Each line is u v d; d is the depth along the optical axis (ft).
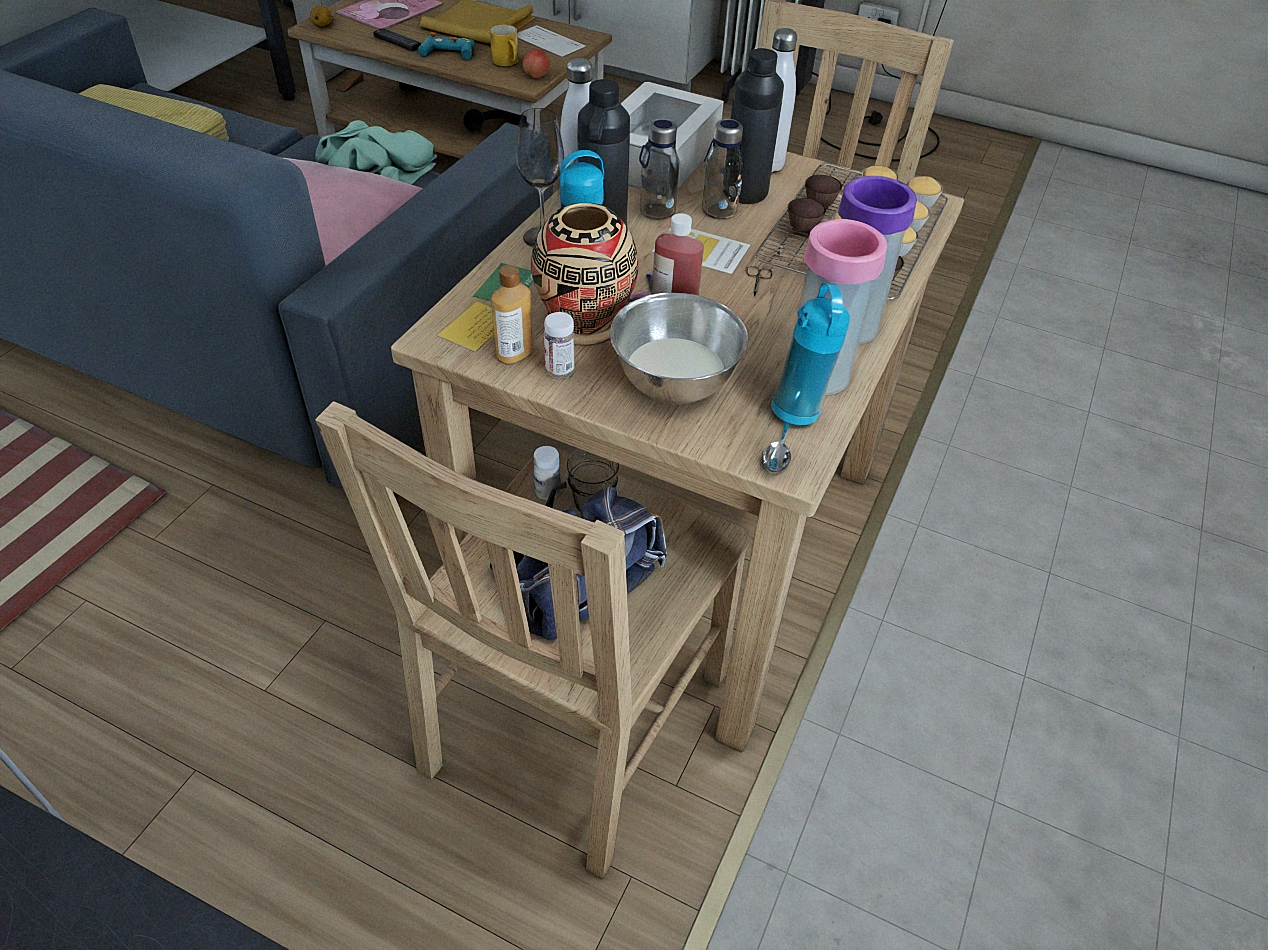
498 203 7.250
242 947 3.016
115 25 8.828
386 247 6.516
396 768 6.040
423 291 6.723
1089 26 11.010
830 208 6.068
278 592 6.918
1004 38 11.478
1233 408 8.663
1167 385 8.848
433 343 5.026
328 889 5.525
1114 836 5.909
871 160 11.478
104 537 7.158
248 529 7.302
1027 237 10.457
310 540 7.252
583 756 6.141
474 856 5.684
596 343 5.063
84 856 3.188
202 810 5.812
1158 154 11.510
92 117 6.180
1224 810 6.050
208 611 6.786
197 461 7.760
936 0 11.537
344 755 6.087
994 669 6.696
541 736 6.225
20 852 3.189
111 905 3.086
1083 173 11.451
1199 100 11.003
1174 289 9.892
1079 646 6.853
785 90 5.928
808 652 6.736
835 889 5.629
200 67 10.805
